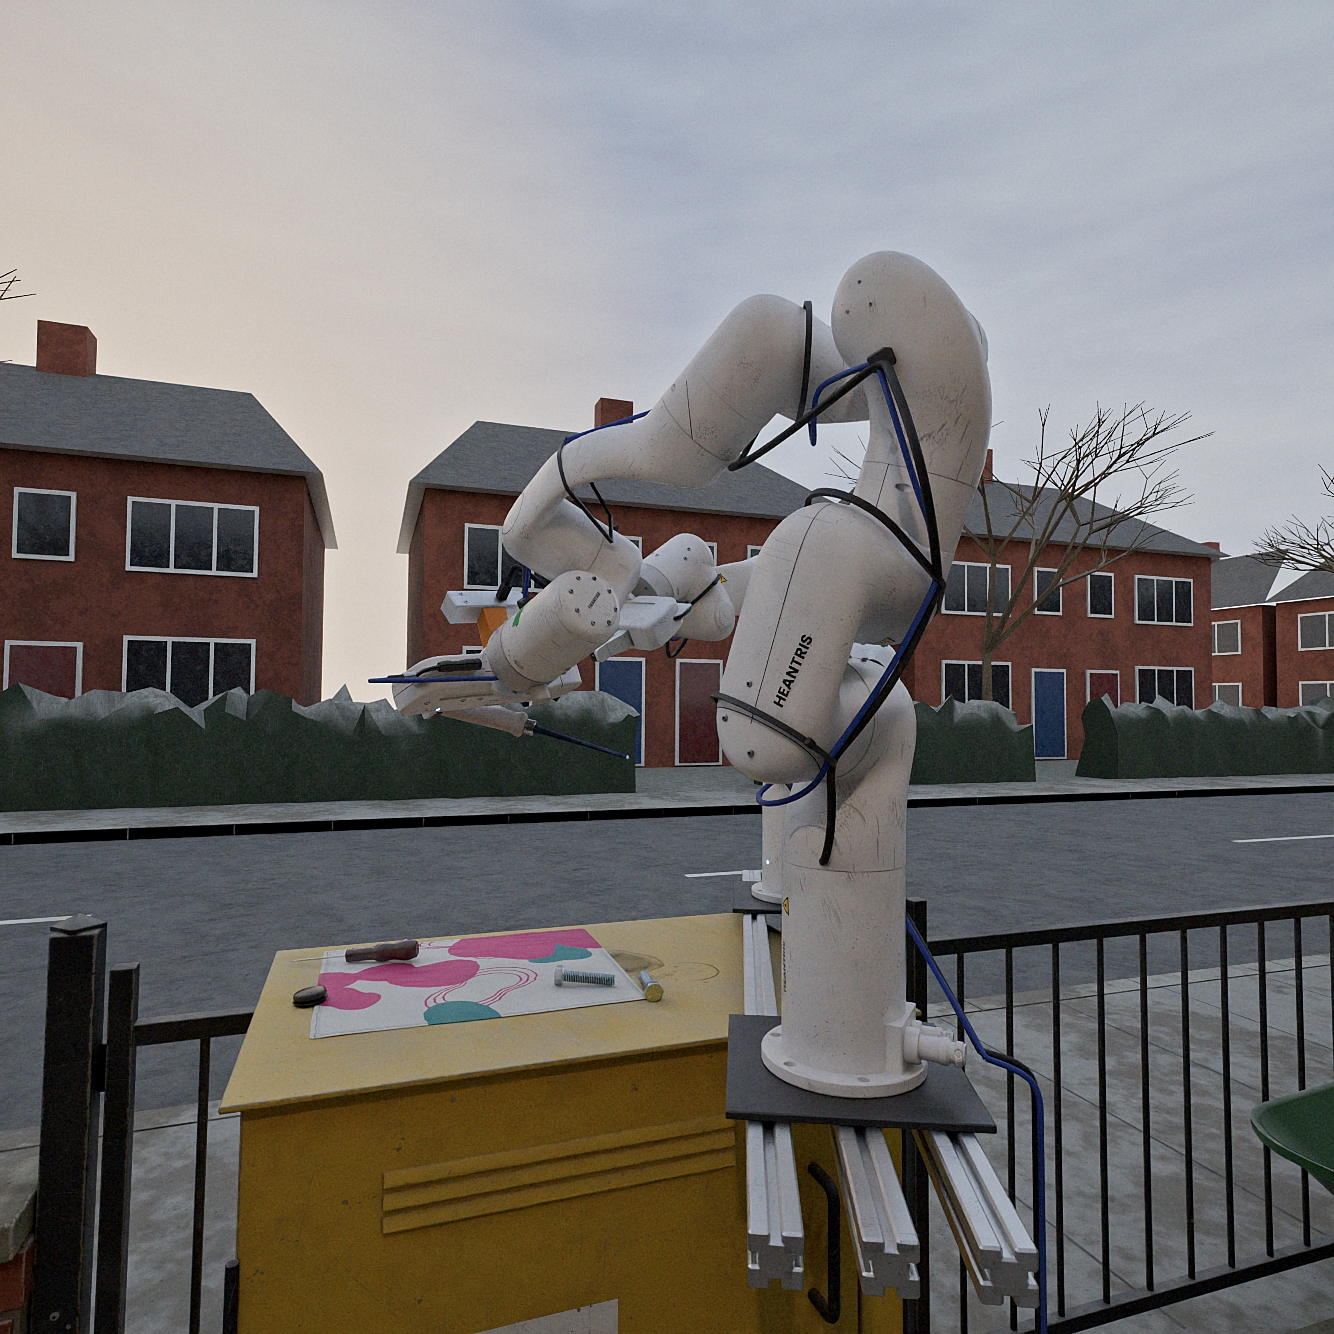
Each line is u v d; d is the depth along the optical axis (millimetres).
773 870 1187
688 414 704
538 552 779
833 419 759
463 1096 727
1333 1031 1817
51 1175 1025
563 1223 753
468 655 836
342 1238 692
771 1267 452
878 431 607
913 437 529
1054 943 1561
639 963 1011
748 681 579
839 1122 567
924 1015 1459
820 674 551
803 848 630
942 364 563
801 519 564
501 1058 740
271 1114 678
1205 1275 1667
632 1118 777
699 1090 800
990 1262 443
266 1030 801
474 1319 725
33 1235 1023
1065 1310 1564
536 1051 756
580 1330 755
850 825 618
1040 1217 617
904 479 590
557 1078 755
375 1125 703
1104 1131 1594
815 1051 618
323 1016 834
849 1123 566
